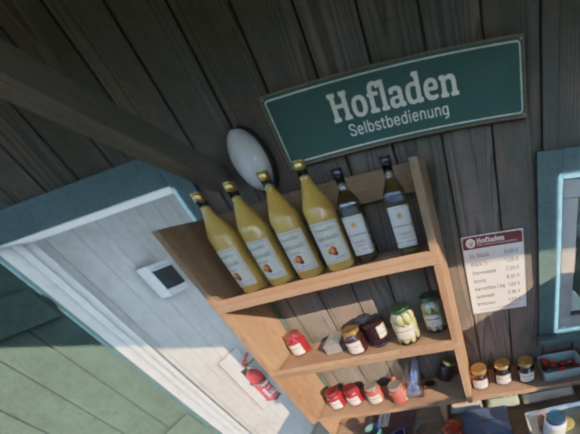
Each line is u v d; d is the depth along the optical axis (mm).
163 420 1135
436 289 962
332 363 887
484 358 1193
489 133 658
